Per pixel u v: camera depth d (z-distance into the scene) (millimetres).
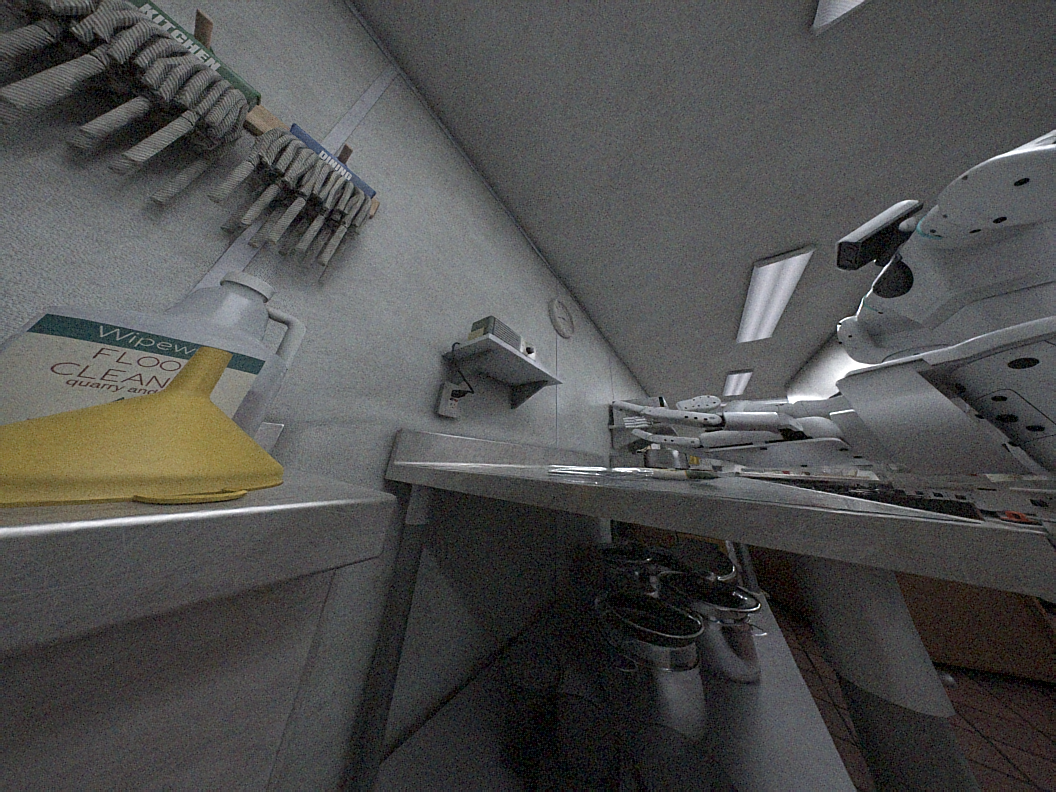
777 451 200
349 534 115
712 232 1346
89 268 304
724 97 858
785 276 1556
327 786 379
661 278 1692
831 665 171
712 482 458
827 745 458
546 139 994
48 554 63
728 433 221
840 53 756
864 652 159
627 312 2086
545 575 933
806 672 877
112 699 75
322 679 398
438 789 369
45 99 282
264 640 101
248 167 382
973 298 369
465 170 1036
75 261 298
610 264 1596
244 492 107
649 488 256
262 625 102
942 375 155
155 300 339
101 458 92
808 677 855
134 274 329
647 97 867
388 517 130
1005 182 279
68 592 64
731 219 1271
